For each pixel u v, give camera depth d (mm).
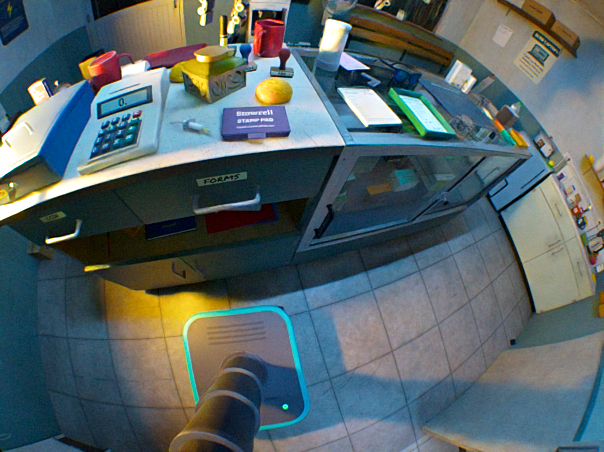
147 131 272
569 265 903
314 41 1804
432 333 1107
